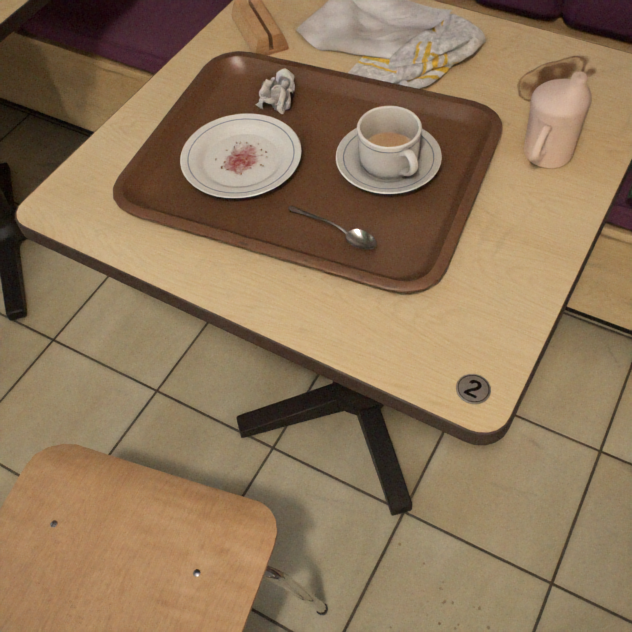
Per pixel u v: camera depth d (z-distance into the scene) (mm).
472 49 1161
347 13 1231
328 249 972
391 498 1519
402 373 866
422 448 1615
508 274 939
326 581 1464
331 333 902
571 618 1401
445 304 918
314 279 951
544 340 881
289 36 1245
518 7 1680
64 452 1162
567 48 1190
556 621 1400
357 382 865
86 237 1012
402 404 849
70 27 1807
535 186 1023
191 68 1210
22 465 1640
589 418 1634
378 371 869
